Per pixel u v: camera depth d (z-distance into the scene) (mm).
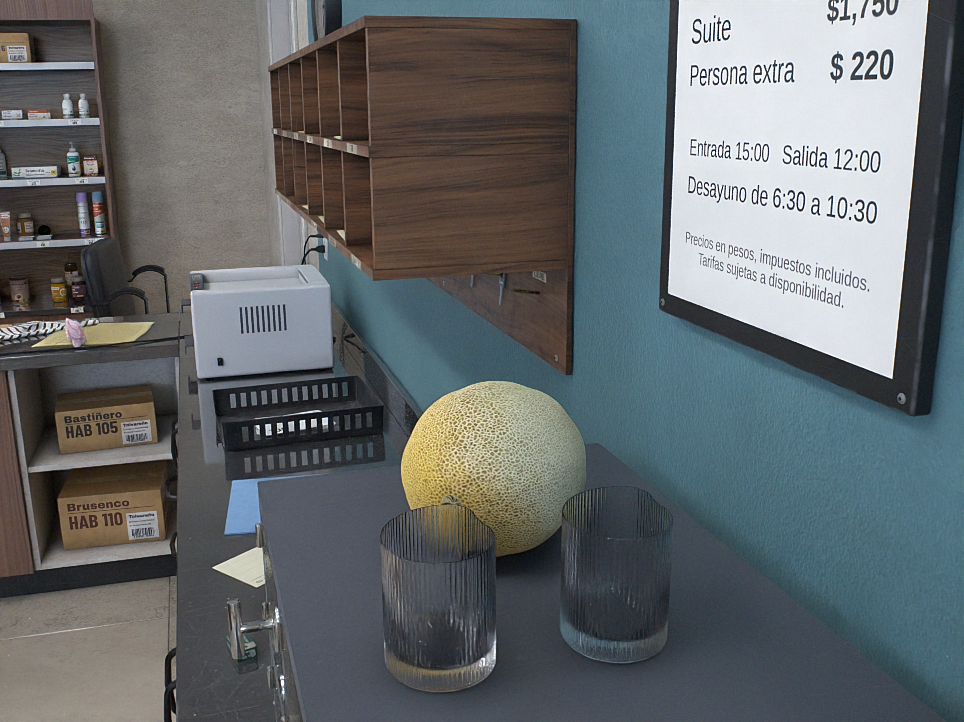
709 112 776
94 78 5130
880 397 606
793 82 665
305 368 2560
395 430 2096
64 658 2652
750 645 635
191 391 2399
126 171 5315
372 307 2459
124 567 3074
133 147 5295
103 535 3071
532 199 1090
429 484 710
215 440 2041
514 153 1071
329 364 2576
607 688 590
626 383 1015
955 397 566
